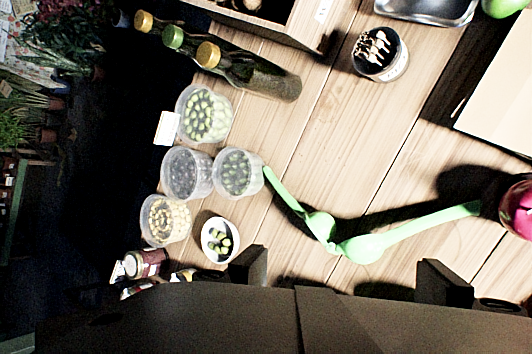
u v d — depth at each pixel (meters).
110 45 2.509
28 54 2.656
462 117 0.408
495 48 0.414
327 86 0.552
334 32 0.534
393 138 0.488
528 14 0.370
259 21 0.493
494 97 0.388
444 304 0.105
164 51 2.206
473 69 0.428
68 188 3.089
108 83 2.644
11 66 2.652
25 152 3.246
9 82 2.788
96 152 2.766
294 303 0.066
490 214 0.417
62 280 3.178
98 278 2.757
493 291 0.416
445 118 0.447
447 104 0.446
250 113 0.652
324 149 0.556
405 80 0.478
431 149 0.458
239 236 0.671
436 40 0.454
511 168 0.404
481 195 0.423
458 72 0.438
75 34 2.360
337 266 0.542
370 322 0.057
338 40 0.540
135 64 2.413
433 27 0.456
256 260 0.129
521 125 0.374
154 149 2.283
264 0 0.550
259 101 0.639
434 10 0.451
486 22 0.419
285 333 0.050
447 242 0.446
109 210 2.644
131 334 0.051
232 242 0.669
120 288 2.555
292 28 0.465
